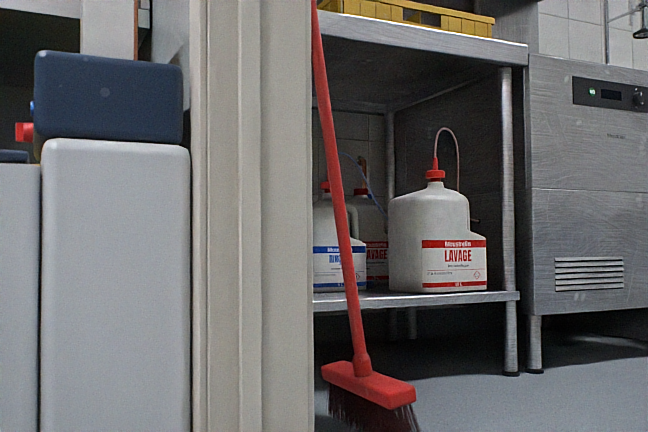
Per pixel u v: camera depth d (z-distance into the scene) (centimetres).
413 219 158.6
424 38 152.2
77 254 82.3
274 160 91.4
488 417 125.3
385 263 195.3
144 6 129.8
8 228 78.9
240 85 88.5
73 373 81.5
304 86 94.0
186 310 88.5
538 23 251.9
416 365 179.8
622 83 181.3
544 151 167.5
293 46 93.5
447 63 176.0
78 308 82.1
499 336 234.8
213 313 86.6
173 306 87.4
